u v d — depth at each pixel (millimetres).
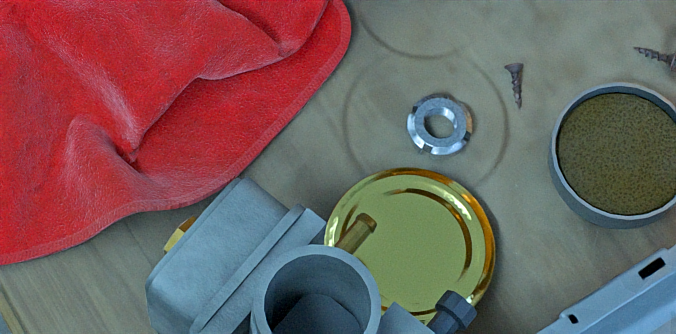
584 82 844
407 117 834
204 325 711
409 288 795
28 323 793
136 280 802
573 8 857
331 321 746
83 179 802
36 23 810
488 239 805
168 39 809
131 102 802
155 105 801
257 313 698
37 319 794
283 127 826
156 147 820
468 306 741
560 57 848
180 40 808
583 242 819
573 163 817
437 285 796
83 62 808
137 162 817
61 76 817
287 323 745
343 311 748
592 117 825
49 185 811
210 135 822
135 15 811
